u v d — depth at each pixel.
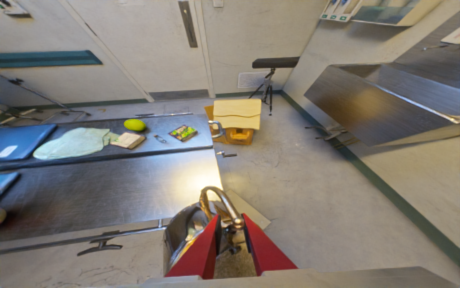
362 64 0.797
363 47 0.968
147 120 0.548
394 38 0.810
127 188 0.350
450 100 0.599
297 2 1.084
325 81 0.831
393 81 0.763
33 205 0.321
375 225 0.905
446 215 0.774
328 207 0.983
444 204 0.772
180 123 0.535
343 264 0.771
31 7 0.927
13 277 0.735
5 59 1.201
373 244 0.834
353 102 0.701
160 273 0.746
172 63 1.455
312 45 1.378
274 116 1.754
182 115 0.572
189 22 1.121
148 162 0.406
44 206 0.320
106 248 0.275
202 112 1.817
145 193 0.341
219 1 1.012
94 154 0.427
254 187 1.089
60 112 1.691
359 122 0.695
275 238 0.855
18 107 1.778
